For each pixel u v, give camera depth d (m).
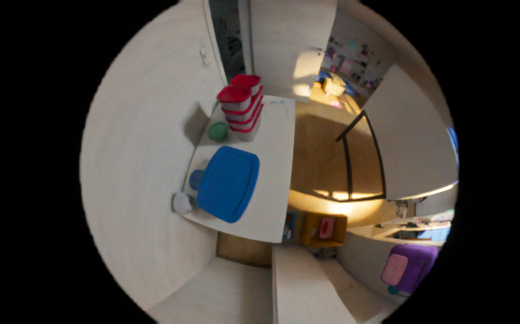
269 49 0.834
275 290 0.382
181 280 0.291
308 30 0.460
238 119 0.398
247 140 0.562
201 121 0.563
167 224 0.346
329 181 1.258
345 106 1.744
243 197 0.356
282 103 0.659
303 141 1.417
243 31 0.566
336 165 1.324
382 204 1.135
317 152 1.373
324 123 1.537
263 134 0.577
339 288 0.399
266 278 0.683
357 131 1.541
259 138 0.569
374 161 1.368
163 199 0.341
